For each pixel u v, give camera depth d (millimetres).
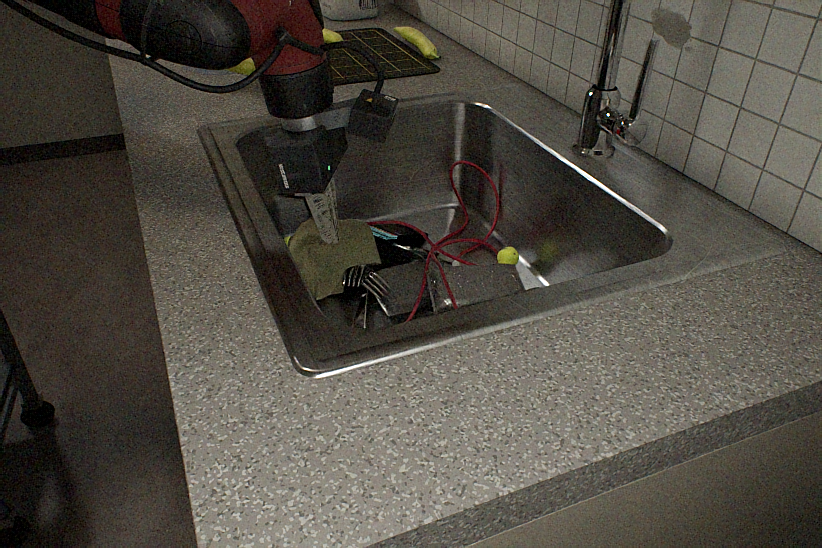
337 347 527
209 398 483
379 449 446
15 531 1363
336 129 846
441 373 507
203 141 855
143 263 2252
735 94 708
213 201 729
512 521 439
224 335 541
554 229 868
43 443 1608
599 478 454
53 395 1740
